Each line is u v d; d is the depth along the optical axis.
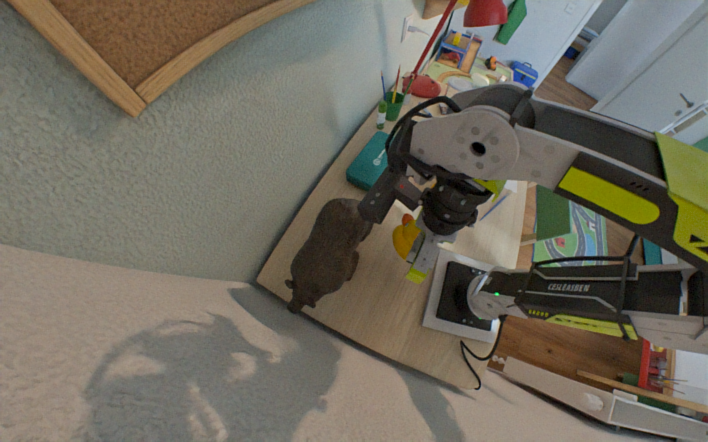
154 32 0.092
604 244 1.203
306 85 0.313
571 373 0.868
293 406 0.136
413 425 0.178
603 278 0.135
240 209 0.315
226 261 0.332
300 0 0.183
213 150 0.216
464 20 0.400
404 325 0.401
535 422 0.284
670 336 0.070
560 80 2.223
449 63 1.105
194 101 0.163
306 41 0.253
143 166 0.144
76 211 0.098
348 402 0.181
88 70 0.066
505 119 0.094
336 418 0.145
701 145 0.843
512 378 0.847
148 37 0.090
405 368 0.399
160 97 0.130
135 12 0.072
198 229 0.245
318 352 0.280
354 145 0.575
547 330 0.985
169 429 0.061
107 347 0.073
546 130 0.089
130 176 0.135
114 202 0.128
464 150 0.127
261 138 0.286
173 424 0.065
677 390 0.347
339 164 0.548
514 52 1.562
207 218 0.254
